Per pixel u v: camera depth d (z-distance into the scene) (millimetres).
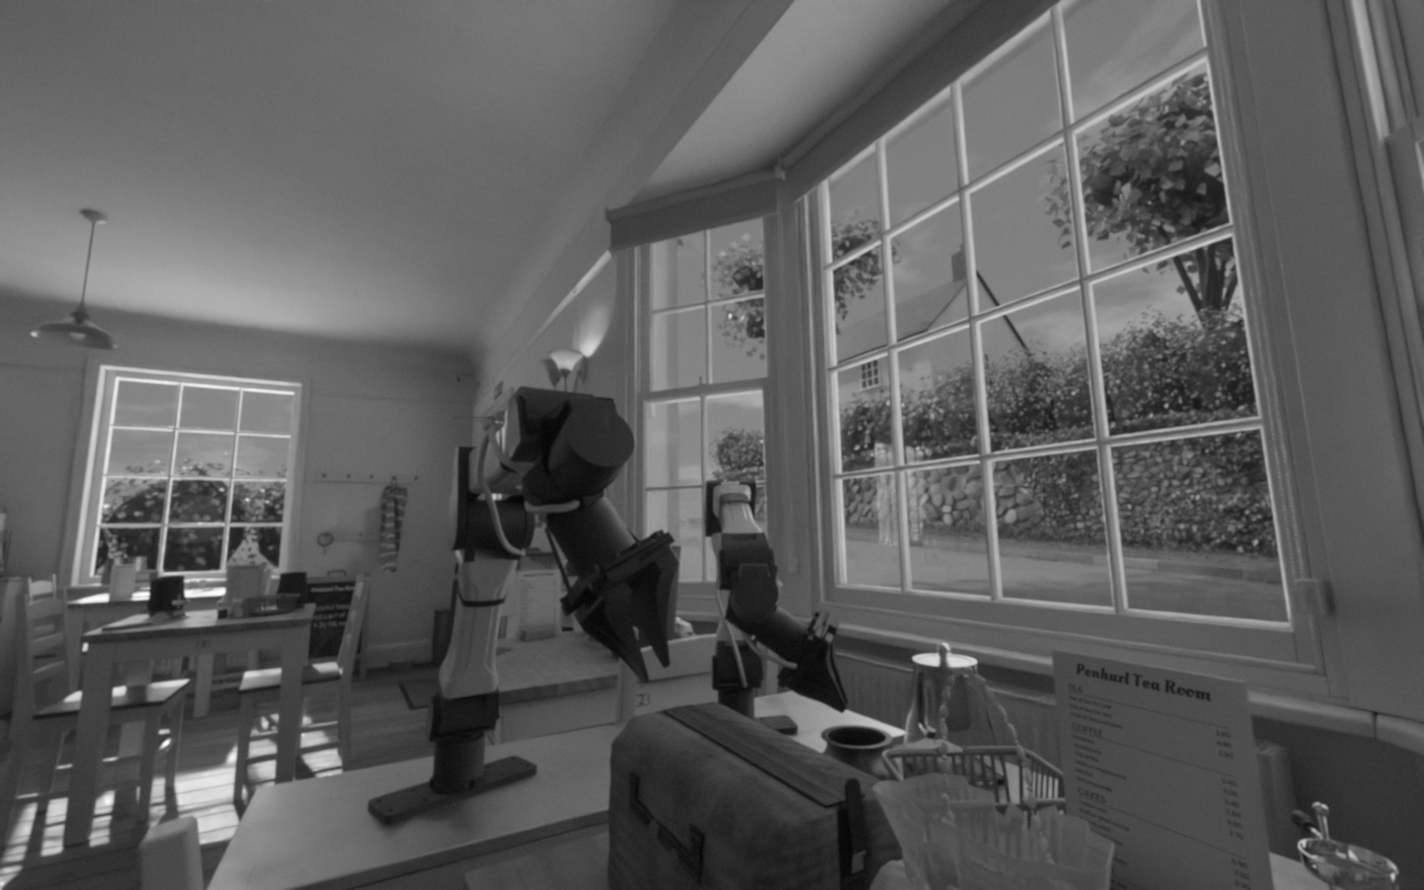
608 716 1439
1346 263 963
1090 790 519
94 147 2579
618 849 538
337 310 4464
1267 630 1075
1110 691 509
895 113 1794
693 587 2311
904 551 1811
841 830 393
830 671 805
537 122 2475
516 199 3038
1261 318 1108
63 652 2526
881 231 1959
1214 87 1193
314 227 3273
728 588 874
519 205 3093
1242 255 1138
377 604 5116
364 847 656
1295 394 1032
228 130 2488
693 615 2202
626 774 539
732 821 405
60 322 2922
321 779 844
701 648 1254
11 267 3677
